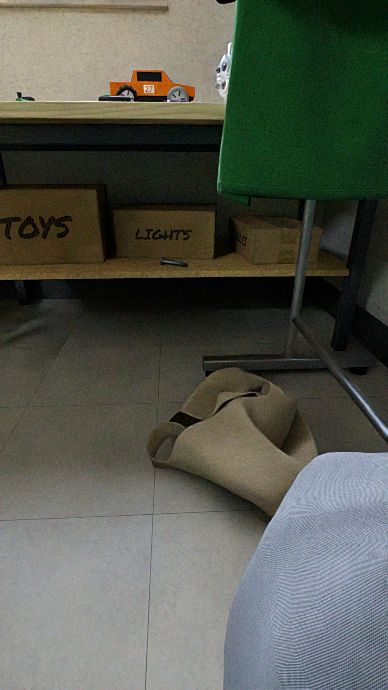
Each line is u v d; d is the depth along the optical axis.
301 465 0.560
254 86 0.514
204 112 0.722
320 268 1.002
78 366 1.005
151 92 1.021
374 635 0.162
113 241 1.343
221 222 1.416
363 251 0.961
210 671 0.397
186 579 0.487
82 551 0.522
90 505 0.593
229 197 0.586
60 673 0.394
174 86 1.018
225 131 0.537
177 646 0.418
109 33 1.135
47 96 1.200
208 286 1.526
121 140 0.818
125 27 1.131
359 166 0.584
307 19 0.487
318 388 0.910
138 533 0.548
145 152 1.292
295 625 0.189
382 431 0.515
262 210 1.404
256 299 1.516
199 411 0.692
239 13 0.476
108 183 1.330
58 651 0.412
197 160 1.313
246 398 0.662
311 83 0.522
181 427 0.652
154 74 1.003
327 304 1.396
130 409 0.829
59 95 1.201
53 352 1.079
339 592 0.182
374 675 0.155
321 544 0.214
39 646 0.416
